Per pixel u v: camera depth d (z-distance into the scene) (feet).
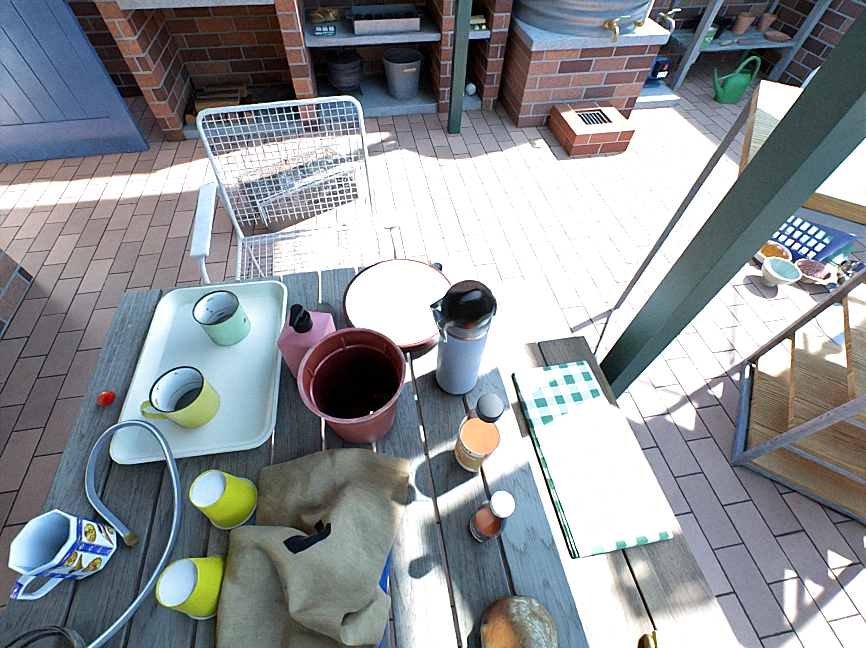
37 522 1.749
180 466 2.192
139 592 1.849
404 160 8.328
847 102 1.713
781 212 2.184
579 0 7.423
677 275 2.796
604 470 3.104
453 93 8.279
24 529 1.708
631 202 7.582
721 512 4.319
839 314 5.946
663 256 6.706
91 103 7.520
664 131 9.203
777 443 4.057
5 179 7.732
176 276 6.273
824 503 4.302
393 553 1.958
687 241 6.940
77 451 2.233
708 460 4.655
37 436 4.711
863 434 4.007
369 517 1.958
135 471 2.173
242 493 1.966
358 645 1.715
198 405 2.190
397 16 8.584
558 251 6.742
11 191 7.509
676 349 5.583
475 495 2.124
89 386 2.475
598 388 3.524
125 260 6.467
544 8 7.789
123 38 7.068
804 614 3.789
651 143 8.878
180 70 8.846
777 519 4.285
